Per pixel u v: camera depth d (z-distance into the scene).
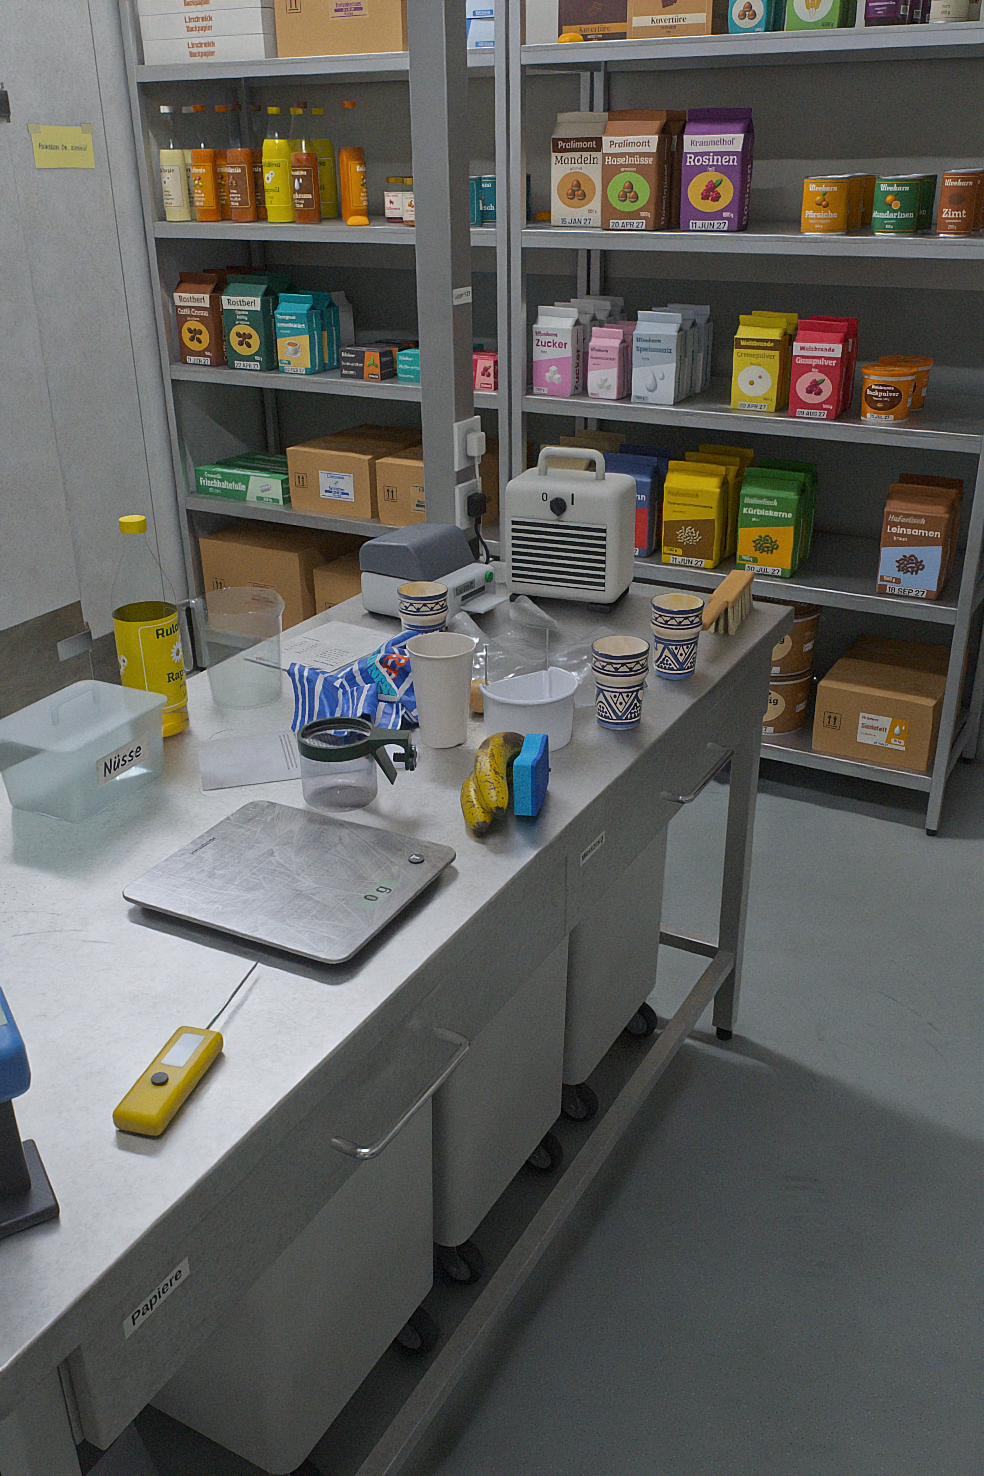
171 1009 1.171
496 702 1.631
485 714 1.667
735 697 1.984
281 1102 1.057
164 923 1.301
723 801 3.401
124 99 3.566
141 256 3.734
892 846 3.174
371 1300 1.661
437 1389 1.569
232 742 1.691
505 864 1.398
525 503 2.106
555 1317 1.915
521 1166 2.041
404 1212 1.692
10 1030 0.908
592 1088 2.377
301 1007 1.171
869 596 3.061
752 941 2.806
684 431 3.660
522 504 2.109
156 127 3.687
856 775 3.253
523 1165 2.201
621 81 3.382
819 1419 1.757
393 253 3.904
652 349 3.130
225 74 3.388
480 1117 1.849
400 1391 1.805
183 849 1.401
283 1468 1.570
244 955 1.248
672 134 3.023
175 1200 0.959
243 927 1.260
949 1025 2.532
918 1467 1.692
